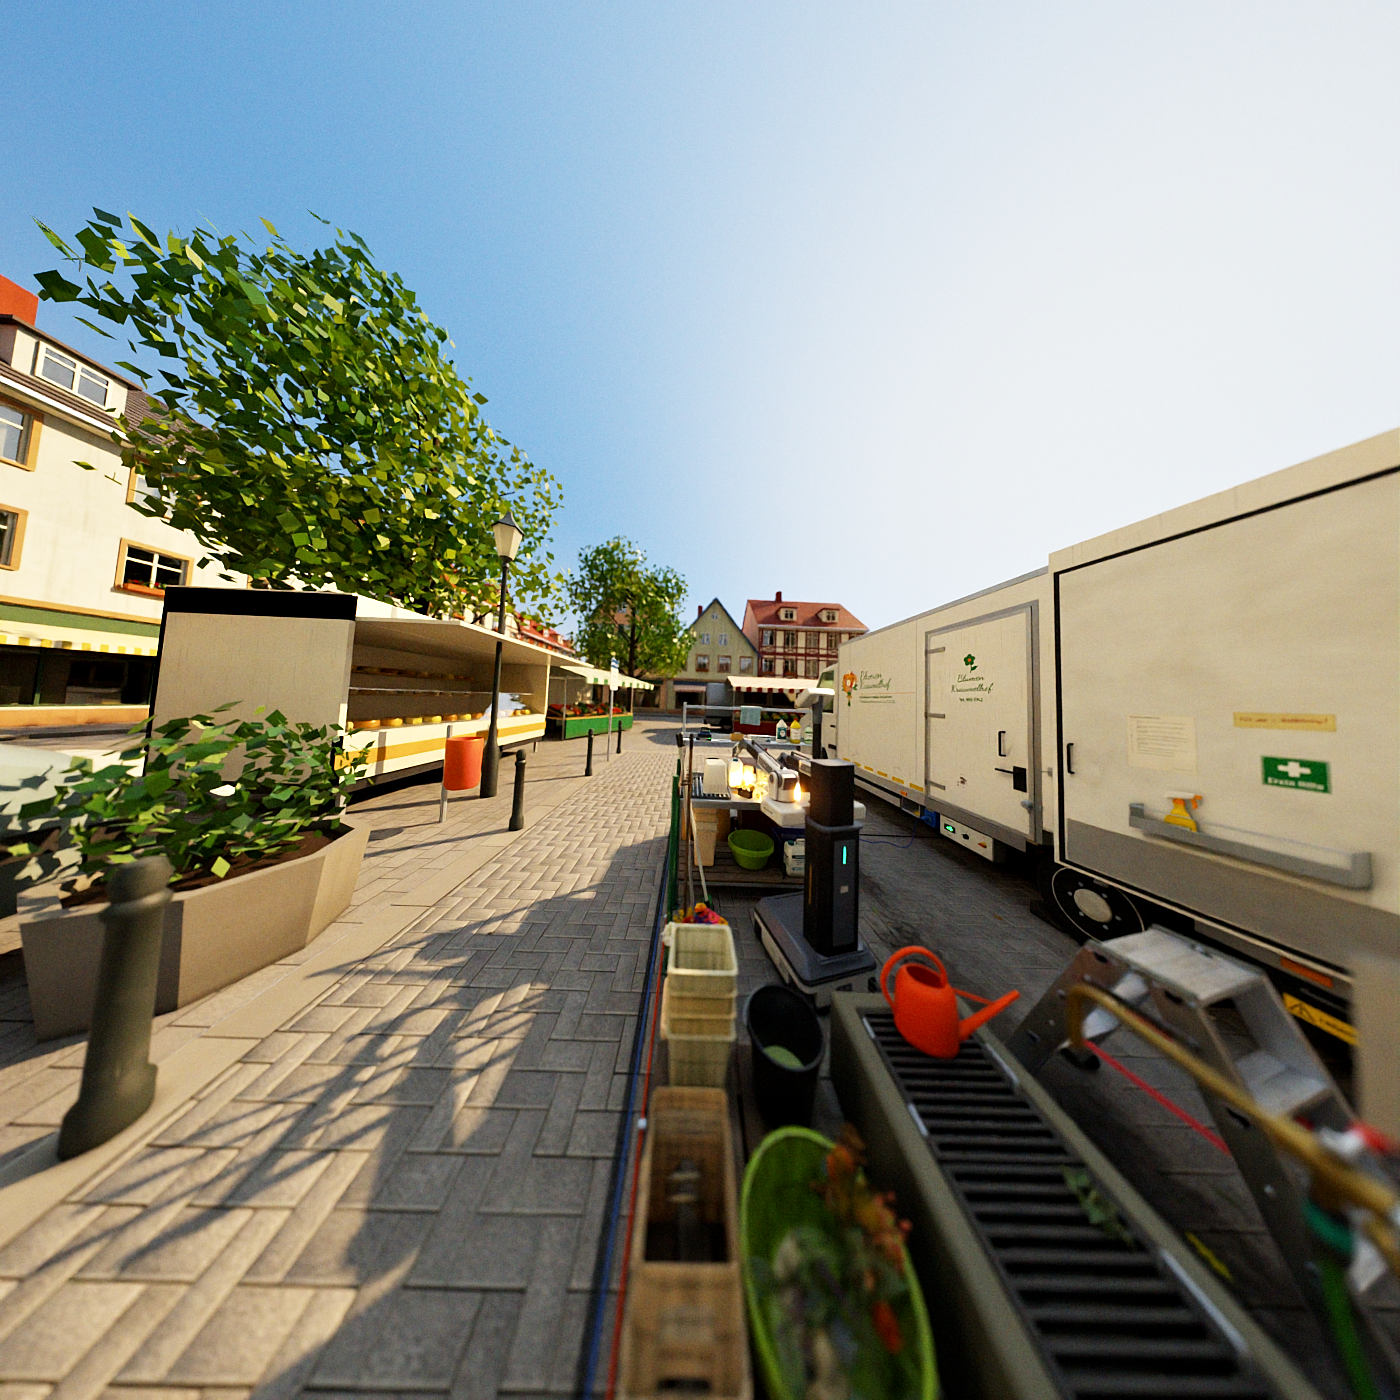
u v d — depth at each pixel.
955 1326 0.639
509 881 2.371
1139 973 0.917
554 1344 0.690
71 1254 0.772
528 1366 0.665
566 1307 0.731
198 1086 1.100
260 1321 0.701
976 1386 0.591
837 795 1.535
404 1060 1.201
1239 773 1.303
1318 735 1.153
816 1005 1.429
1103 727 1.702
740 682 12.181
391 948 1.714
